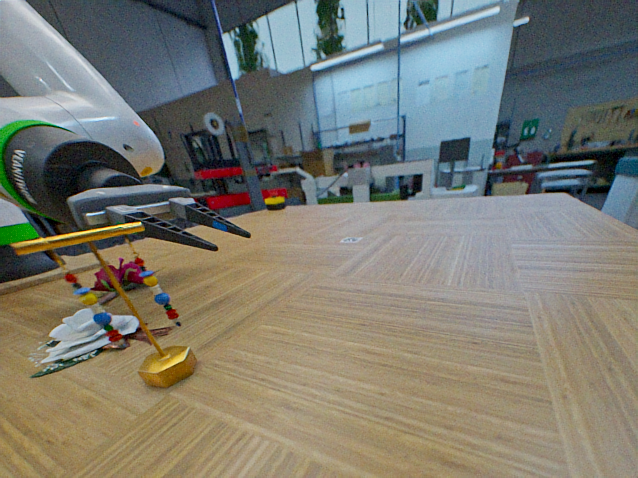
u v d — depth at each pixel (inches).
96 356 10.07
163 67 281.28
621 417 5.78
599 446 5.27
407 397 6.85
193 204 11.78
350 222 30.48
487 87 140.27
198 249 25.40
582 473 4.87
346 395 7.11
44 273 20.75
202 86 320.83
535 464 5.09
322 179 87.75
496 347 8.27
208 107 216.19
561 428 5.69
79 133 12.43
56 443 6.62
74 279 6.18
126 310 13.77
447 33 136.03
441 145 77.21
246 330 10.72
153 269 20.48
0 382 9.17
